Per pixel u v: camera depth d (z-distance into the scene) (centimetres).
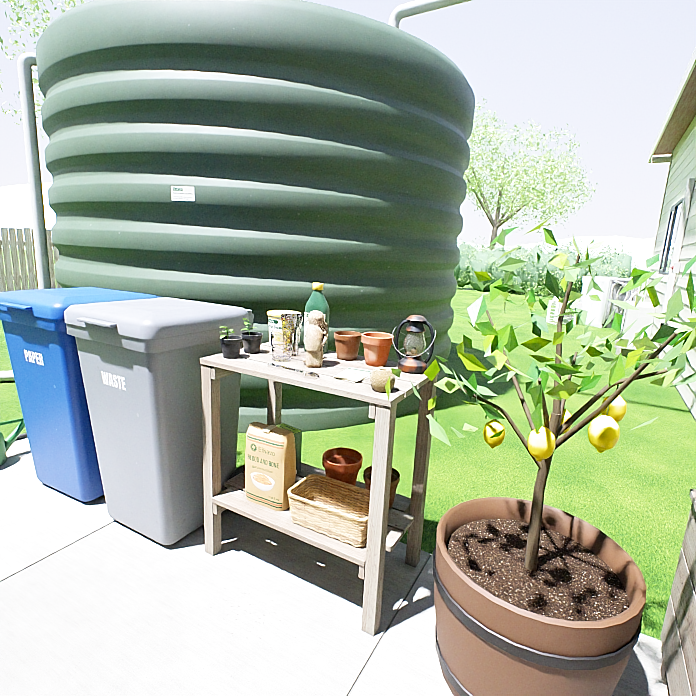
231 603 141.9
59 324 163.5
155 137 238.0
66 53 251.1
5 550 160.3
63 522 177.6
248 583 150.7
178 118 237.4
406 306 298.8
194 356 156.1
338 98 241.4
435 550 128.1
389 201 269.3
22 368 184.5
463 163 338.2
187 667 119.8
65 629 129.4
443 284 329.0
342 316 273.7
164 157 240.9
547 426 99.4
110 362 152.8
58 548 162.7
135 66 236.7
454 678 112.6
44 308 163.4
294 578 154.0
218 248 246.7
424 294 307.1
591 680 96.2
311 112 239.1
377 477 122.6
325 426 281.5
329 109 241.0
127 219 256.3
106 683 114.4
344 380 132.1
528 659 95.6
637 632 100.9
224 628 132.5
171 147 237.5
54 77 271.2
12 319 175.7
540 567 117.4
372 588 129.6
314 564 161.4
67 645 124.4
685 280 464.7
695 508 115.7
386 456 120.1
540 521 113.5
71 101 255.6
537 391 78.8
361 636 132.2
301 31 228.9
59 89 264.6
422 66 263.8
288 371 137.9
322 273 262.9
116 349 149.3
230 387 175.6
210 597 143.9
